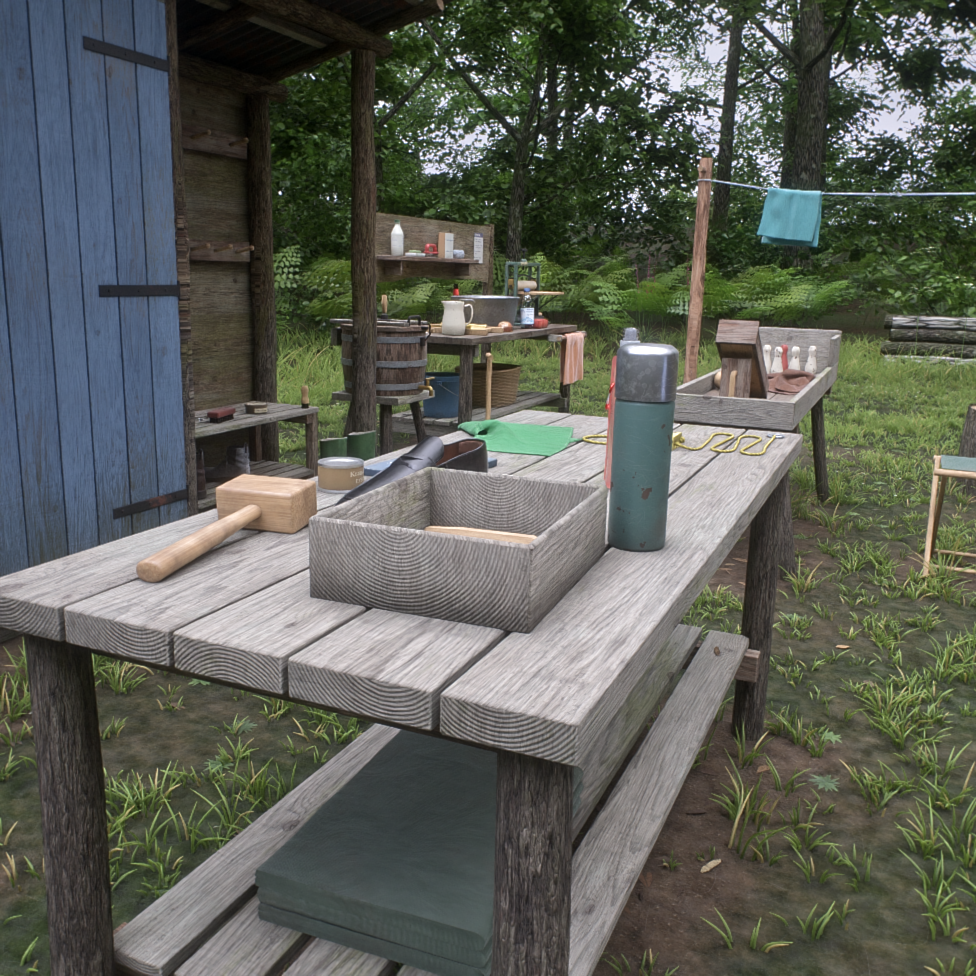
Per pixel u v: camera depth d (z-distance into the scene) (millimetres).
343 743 2212
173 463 3204
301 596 1019
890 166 36378
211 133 4137
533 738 769
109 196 2825
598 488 1180
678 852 1826
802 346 4840
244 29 3975
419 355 4886
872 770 2151
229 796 1978
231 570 1099
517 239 16608
